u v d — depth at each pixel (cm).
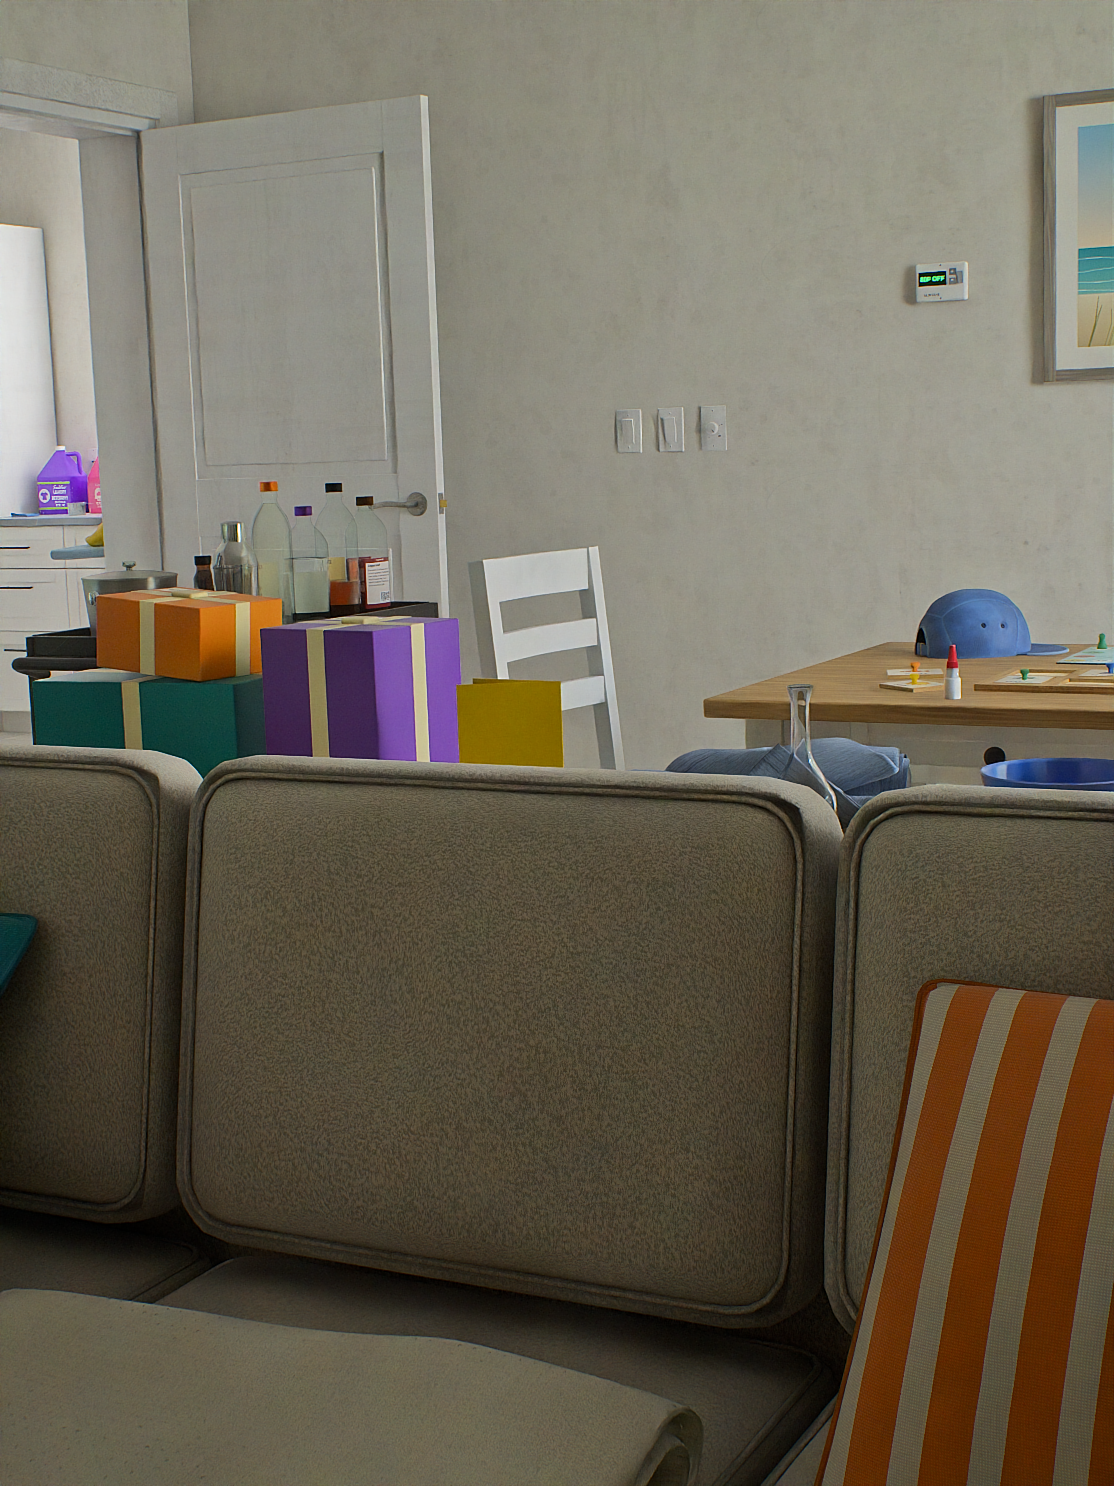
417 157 546.5
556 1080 168.0
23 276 919.4
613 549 568.3
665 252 549.8
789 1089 162.7
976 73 507.5
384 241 555.6
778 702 325.2
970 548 524.3
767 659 552.6
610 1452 138.6
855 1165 159.1
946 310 518.7
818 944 162.7
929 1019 148.5
